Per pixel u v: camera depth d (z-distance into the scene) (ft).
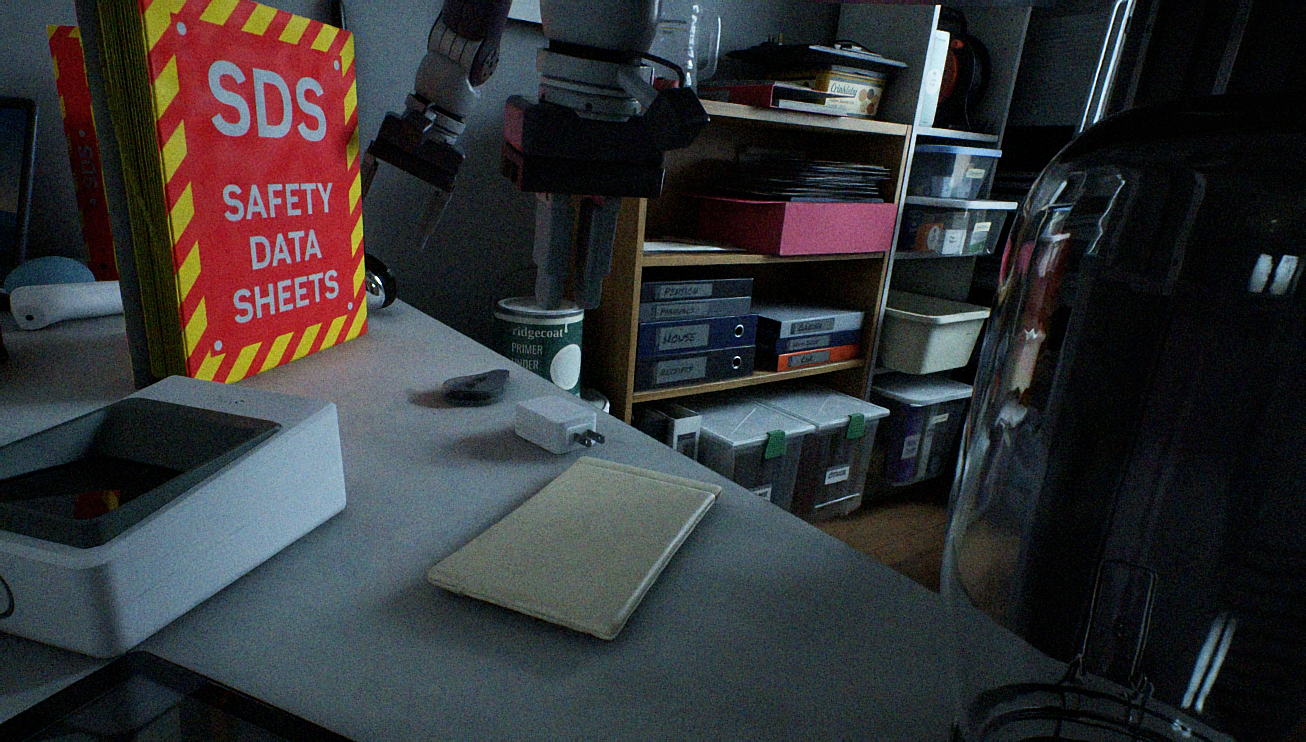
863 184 5.797
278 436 1.242
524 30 4.917
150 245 1.902
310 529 1.339
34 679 0.969
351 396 2.086
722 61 5.900
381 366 2.381
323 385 2.162
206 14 1.875
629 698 0.998
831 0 1.935
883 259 6.228
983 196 6.833
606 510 1.415
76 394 1.962
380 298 3.030
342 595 1.180
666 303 5.093
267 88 2.109
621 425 2.004
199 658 1.022
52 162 3.752
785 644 1.133
